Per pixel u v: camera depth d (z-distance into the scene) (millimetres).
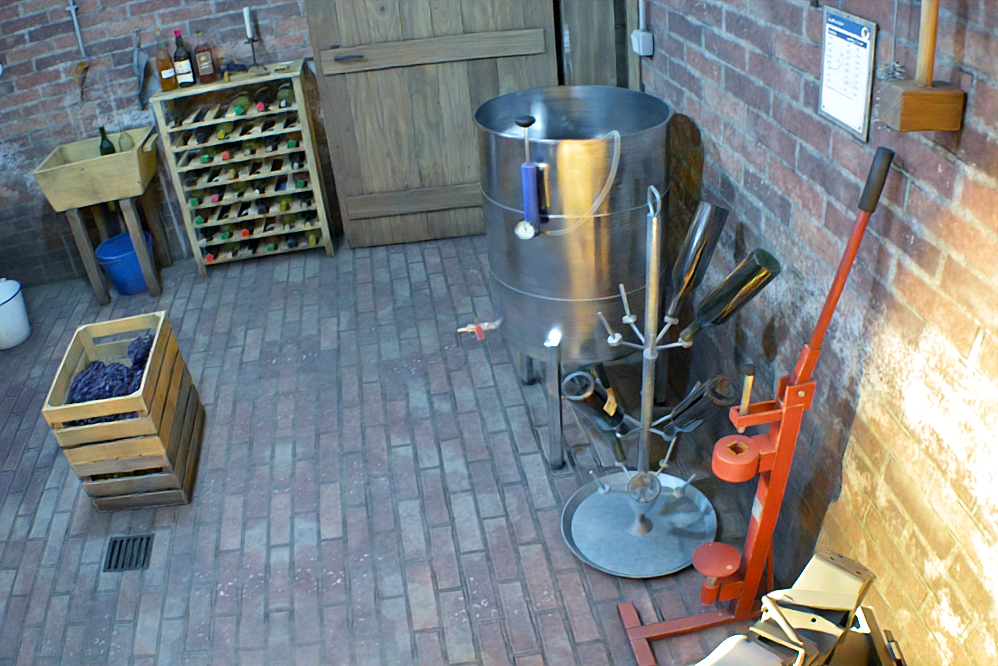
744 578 1817
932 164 1127
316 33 3211
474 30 3272
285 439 2710
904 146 1193
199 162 3425
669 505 2319
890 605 1445
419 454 2604
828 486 1691
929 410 1259
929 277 1205
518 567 2176
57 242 3778
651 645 1912
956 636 1200
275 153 3471
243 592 2141
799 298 1712
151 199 3677
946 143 1078
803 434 1792
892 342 1352
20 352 3336
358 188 3680
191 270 3853
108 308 3603
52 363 3232
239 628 2031
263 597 2125
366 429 2729
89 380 2365
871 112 1268
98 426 2218
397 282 3569
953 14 968
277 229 3692
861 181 1359
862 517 1546
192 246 3666
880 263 1348
